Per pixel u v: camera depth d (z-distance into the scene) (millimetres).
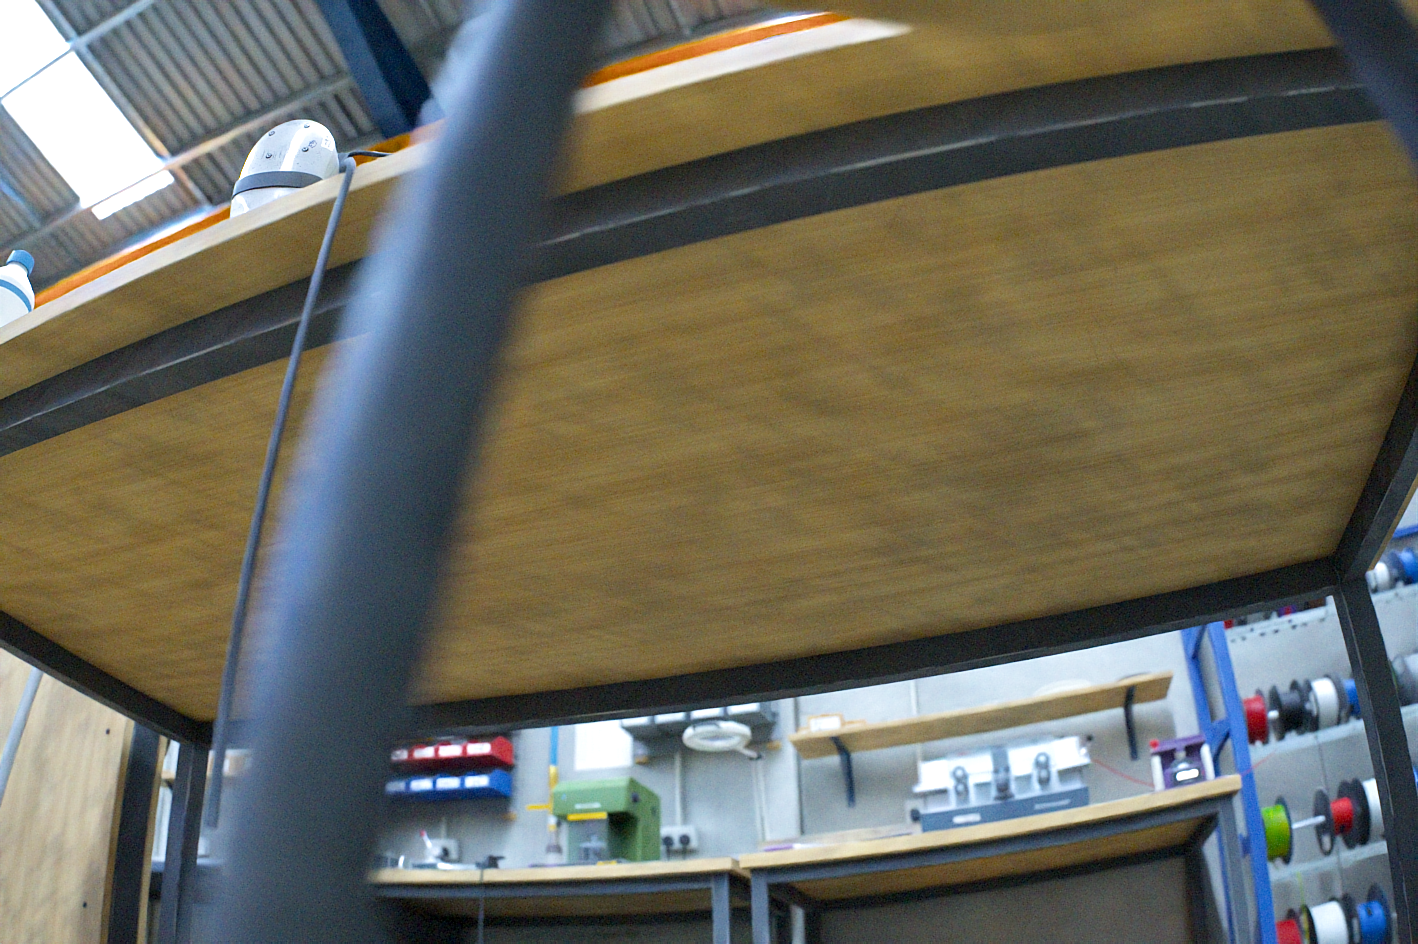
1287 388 783
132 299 668
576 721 1304
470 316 127
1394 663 2537
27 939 1291
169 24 5140
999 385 782
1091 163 587
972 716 2958
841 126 566
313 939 98
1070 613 1148
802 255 662
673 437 837
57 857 1357
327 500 115
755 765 3336
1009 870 2747
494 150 134
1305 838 2587
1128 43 507
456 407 123
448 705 1355
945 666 1171
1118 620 1123
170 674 1306
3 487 882
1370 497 909
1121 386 783
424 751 3515
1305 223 617
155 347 691
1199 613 1091
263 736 105
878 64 531
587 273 673
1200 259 655
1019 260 664
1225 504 949
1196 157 576
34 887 1341
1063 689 2880
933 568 1044
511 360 749
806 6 268
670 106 557
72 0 4852
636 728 3349
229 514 931
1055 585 1089
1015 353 749
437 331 124
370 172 604
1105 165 588
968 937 2818
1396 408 804
